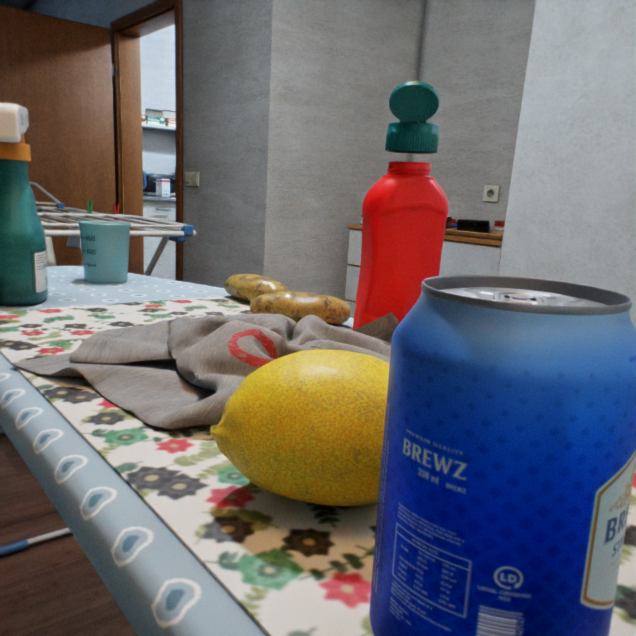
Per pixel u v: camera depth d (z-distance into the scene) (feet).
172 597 0.699
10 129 2.026
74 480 0.960
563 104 6.189
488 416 0.473
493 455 0.477
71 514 0.946
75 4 14.354
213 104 9.907
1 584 4.856
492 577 0.496
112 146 13.017
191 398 1.269
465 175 9.617
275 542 0.794
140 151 13.396
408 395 0.524
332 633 0.642
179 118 10.775
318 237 9.669
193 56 10.271
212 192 10.203
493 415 0.472
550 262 6.429
